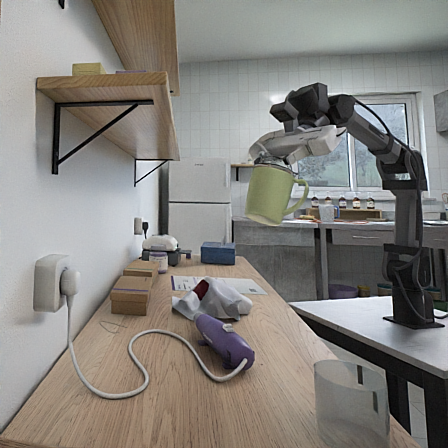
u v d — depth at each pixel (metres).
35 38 0.604
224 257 1.598
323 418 0.453
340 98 0.835
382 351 0.778
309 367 0.646
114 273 1.263
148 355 0.683
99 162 1.049
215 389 0.567
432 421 0.673
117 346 0.721
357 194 3.548
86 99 0.662
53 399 0.532
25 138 0.565
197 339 0.763
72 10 0.803
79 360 0.658
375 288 3.354
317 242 3.487
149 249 1.573
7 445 0.445
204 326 0.727
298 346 0.736
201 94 3.853
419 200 0.889
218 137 3.770
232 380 0.596
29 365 0.576
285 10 2.792
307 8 2.757
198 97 3.856
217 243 1.749
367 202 3.343
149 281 1.039
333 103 0.840
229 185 3.110
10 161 0.516
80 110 0.751
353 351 0.843
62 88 0.596
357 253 3.414
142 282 1.026
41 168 0.627
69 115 0.780
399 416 1.072
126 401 0.530
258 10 2.799
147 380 0.580
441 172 3.364
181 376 0.606
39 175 0.619
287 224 2.924
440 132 3.403
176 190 3.186
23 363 0.555
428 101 3.452
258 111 3.726
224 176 3.126
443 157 3.375
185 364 0.649
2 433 0.456
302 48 3.500
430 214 3.183
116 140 1.163
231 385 0.580
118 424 0.477
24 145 0.561
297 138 0.770
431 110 3.438
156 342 0.744
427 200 3.324
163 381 0.589
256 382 0.591
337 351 2.591
